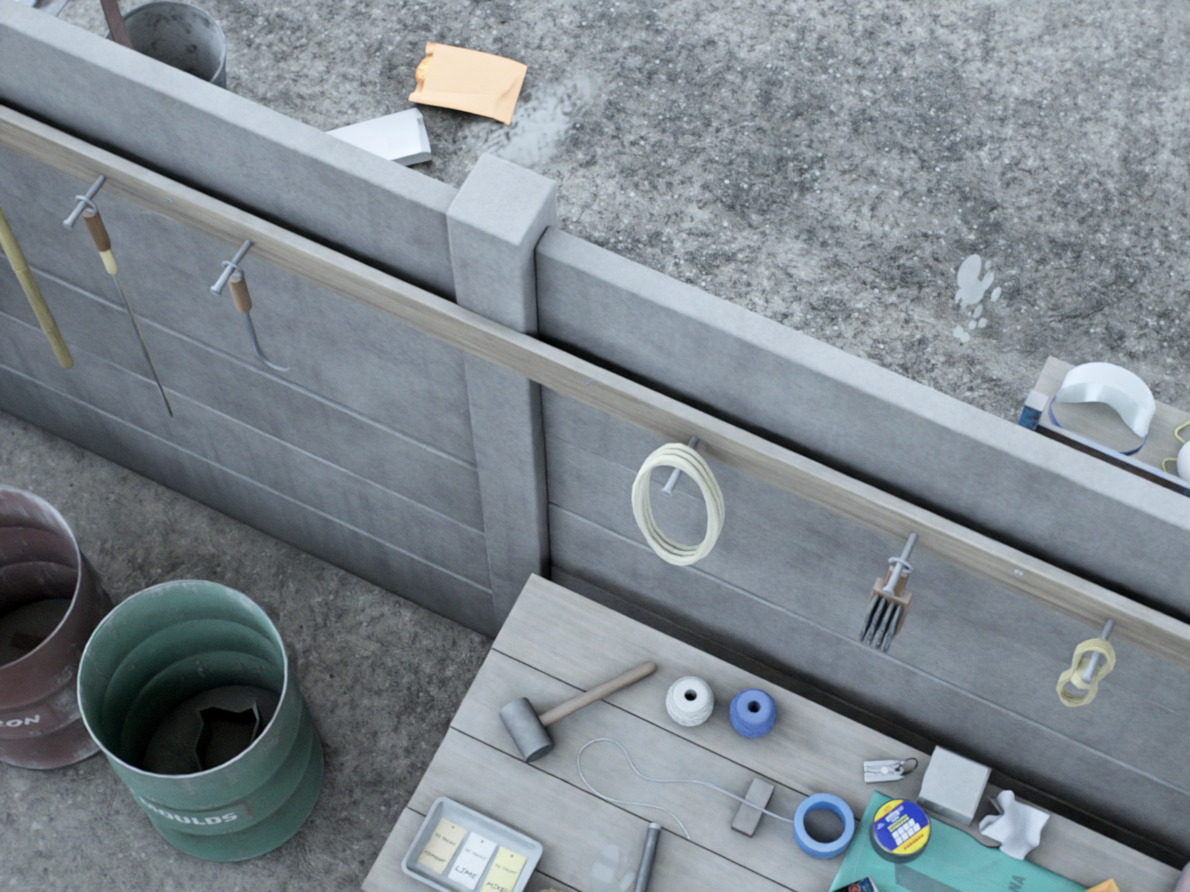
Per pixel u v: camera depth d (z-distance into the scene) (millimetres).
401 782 4661
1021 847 3775
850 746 3868
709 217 5264
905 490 3242
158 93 3252
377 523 4487
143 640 4361
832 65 5455
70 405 4756
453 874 3761
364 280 3347
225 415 4363
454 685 4754
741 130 5371
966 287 5184
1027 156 5344
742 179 5311
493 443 3727
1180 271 5208
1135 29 5507
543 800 3824
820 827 3806
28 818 4622
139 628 4293
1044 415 3524
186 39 5291
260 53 5460
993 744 3947
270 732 4105
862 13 5523
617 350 3288
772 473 3262
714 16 5516
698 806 3821
